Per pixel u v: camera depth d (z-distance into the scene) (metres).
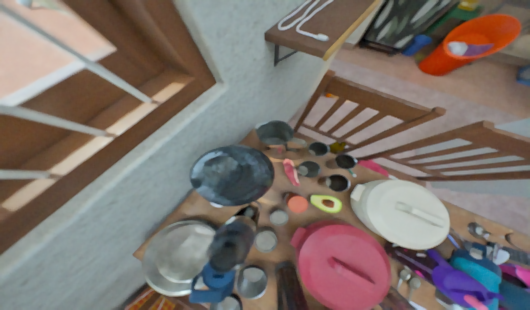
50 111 0.179
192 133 0.308
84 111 0.205
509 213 1.121
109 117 0.222
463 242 0.403
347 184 0.382
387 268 0.309
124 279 0.541
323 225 0.358
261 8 0.242
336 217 0.433
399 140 1.348
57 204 0.204
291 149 0.450
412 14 1.350
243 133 0.570
